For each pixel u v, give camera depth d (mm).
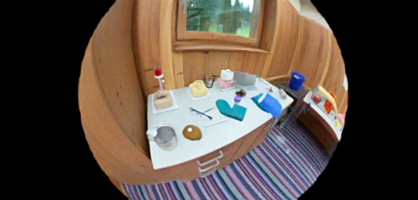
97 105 130
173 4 400
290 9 780
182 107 561
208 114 535
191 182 792
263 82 955
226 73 688
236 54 839
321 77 1048
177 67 660
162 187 657
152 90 650
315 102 969
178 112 525
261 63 1077
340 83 581
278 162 976
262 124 496
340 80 570
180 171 432
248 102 652
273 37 937
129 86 359
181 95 656
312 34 933
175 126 445
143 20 372
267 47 1061
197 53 674
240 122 502
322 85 1054
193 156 334
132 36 390
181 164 309
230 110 557
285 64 1432
